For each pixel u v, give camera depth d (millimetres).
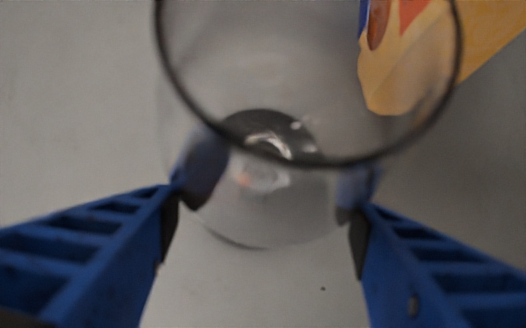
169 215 102
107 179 182
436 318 56
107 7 199
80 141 185
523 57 211
